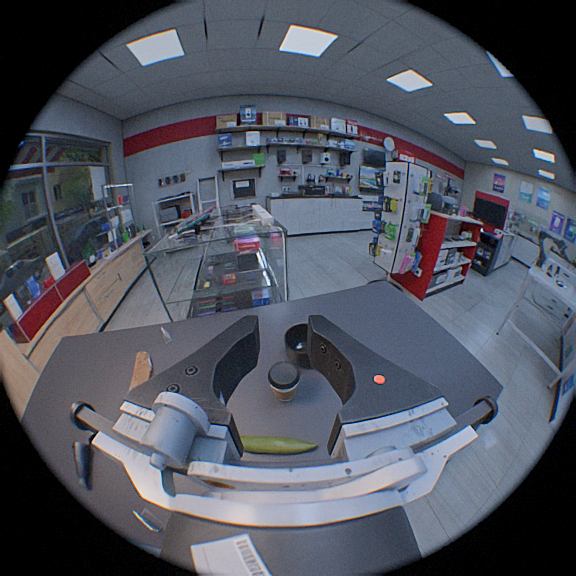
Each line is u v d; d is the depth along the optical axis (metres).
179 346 0.517
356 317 0.634
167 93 1.598
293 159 3.397
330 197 3.497
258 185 3.505
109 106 1.107
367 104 2.654
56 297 0.726
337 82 1.942
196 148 2.726
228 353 0.078
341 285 2.138
